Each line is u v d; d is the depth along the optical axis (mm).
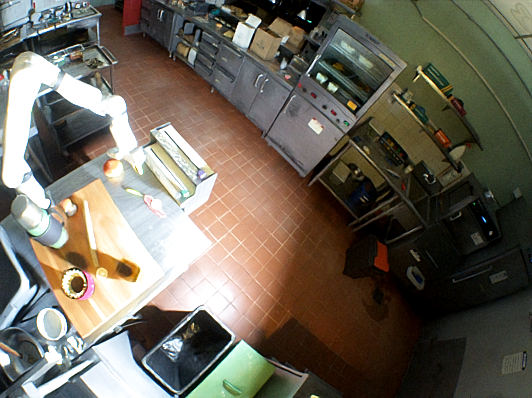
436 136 1747
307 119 2102
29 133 835
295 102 2082
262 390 886
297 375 863
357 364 1672
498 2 507
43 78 337
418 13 1277
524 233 997
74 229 681
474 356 1082
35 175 1197
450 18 1079
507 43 758
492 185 1532
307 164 2414
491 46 919
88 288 594
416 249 1931
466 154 1663
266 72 2137
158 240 853
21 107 298
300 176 2701
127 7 2571
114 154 629
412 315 2250
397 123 2105
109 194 856
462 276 1580
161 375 799
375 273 1857
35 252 555
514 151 1185
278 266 1982
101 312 584
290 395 724
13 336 349
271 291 1829
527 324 690
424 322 2215
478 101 1315
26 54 246
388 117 2145
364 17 1667
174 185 902
